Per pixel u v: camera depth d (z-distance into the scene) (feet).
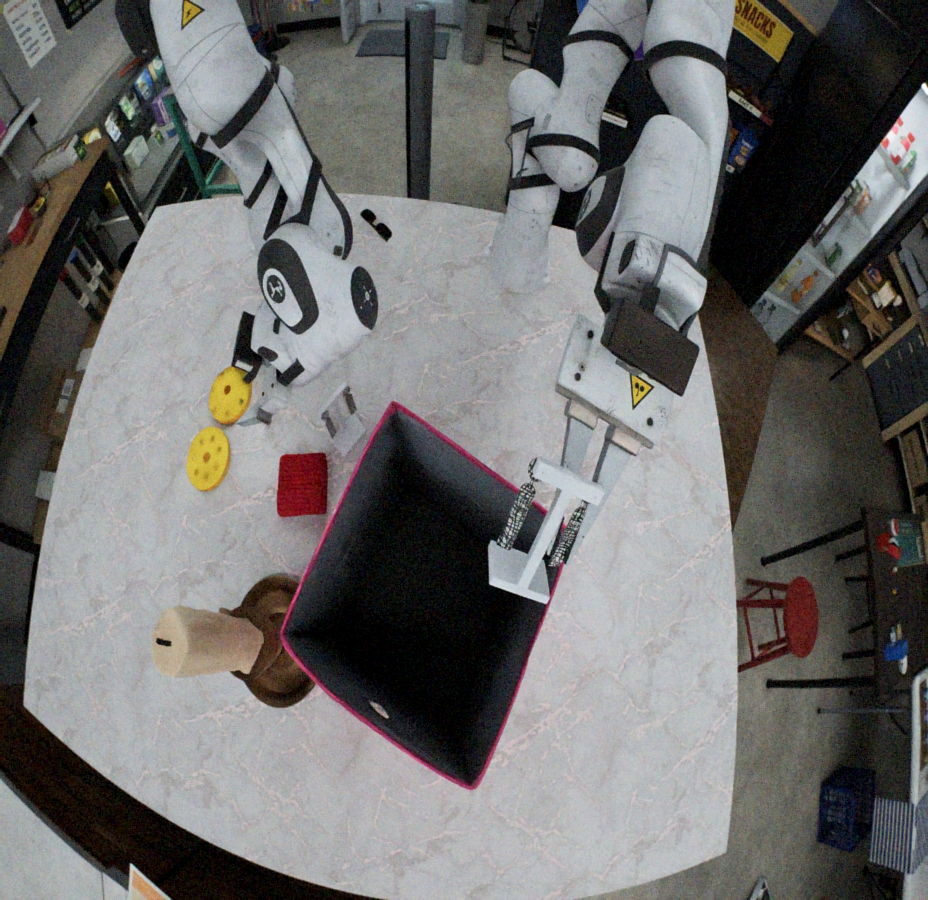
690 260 0.762
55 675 1.612
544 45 4.412
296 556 2.170
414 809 1.824
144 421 2.286
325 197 1.544
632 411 1.005
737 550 5.422
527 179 2.187
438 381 2.598
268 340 1.569
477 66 8.906
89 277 4.379
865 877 3.314
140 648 1.843
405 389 2.557
